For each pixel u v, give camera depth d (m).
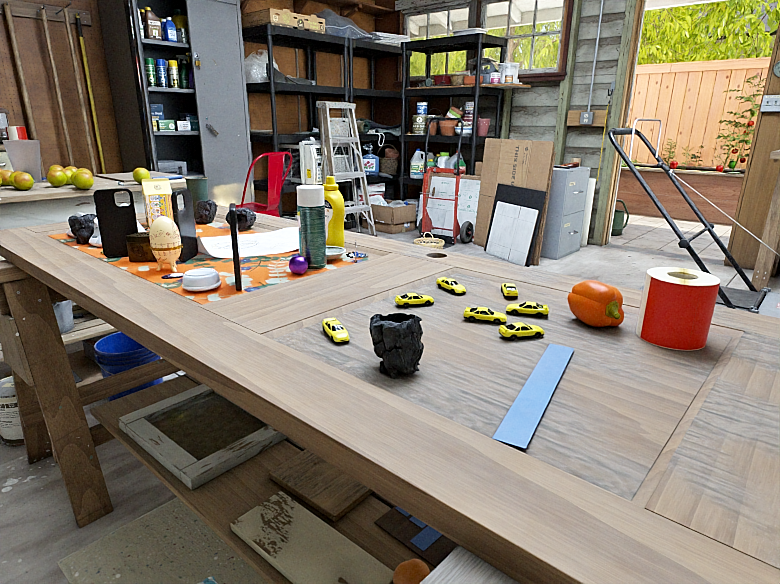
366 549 1.000
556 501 0.448
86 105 3.786
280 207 4.579
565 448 0.537
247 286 1.051
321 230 1.146
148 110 3.319
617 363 0.730
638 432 0.567
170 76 3.859
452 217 4.893
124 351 2.094
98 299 0.941
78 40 3.659
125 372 1.738
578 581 0.371
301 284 1.038
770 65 3.562
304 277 1.085
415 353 0.672
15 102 3.472
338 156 4.686
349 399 0.610
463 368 0.711
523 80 4.735
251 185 4.477
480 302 0.974
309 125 5.305
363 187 4.765
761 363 0.712
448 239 4.630
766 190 3.742
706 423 0.567
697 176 5.762
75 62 3.493
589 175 4.268
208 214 1.666
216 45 3.968
